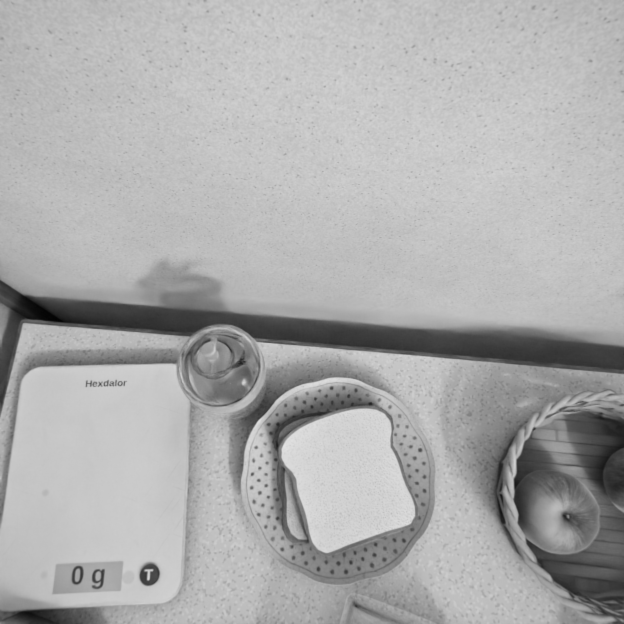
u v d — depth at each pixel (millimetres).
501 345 774
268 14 261
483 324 688
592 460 641
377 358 674
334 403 647
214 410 514
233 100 320
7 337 739
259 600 603
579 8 246
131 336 680
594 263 492
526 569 613
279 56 285
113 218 486
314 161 372
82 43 290
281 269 567
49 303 764
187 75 304
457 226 445
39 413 635
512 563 615
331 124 333
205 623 597
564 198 393
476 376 669
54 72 313
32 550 597
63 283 674
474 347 797
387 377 668
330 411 629
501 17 253
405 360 674
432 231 457
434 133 334
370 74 292
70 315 816
